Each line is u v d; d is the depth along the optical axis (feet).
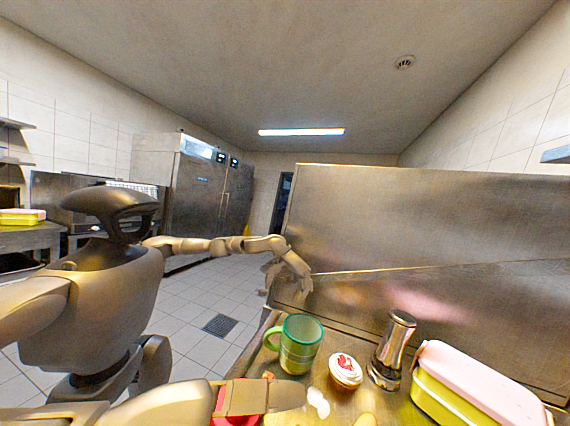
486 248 1.217
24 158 4.203
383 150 8.694
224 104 6.052
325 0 2.615
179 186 5.569
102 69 4.921
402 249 1.390
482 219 1.215
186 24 3.265
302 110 5.828
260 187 11.765
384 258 1.438
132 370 1.367
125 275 1.094
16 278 3.401
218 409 0.610
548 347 1.144
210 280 6.370
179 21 3.222
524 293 1.166
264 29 3.180
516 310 1.185
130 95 5.751
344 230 1.531
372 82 4.172
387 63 3.589
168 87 5.422
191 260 6.835
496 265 1.195
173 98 6.061
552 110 1.968
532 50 2.492
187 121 7.781
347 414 0.965
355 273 1.510
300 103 5.428
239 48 3.658
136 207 1.034
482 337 1.255
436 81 3.906
